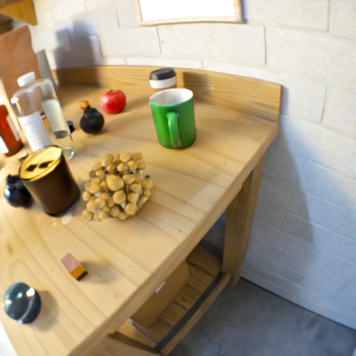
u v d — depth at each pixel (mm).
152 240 304
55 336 206
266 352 770
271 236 755
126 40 620
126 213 293
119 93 574
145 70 632
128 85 723
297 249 700
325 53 318
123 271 273
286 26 337
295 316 868
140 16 510
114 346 320
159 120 405
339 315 736
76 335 209
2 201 407
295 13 304
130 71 673
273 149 552
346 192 459
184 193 359
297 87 408
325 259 629
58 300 245
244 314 940
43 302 242
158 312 794
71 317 227
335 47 296
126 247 300
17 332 204
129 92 720
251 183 552
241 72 475
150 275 267
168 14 465
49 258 295
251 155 405
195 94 579
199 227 324
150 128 518
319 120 416
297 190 570
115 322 243
